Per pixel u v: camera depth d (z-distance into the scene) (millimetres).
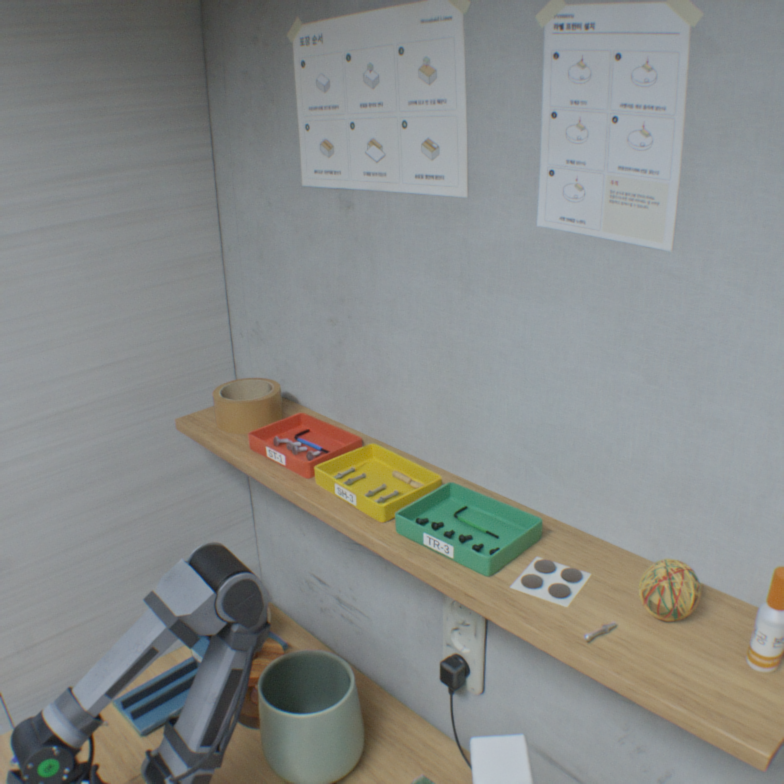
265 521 1363
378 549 798
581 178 677
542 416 798
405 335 928
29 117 940
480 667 990
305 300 1068
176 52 1056
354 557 1166
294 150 990
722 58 544
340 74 879
